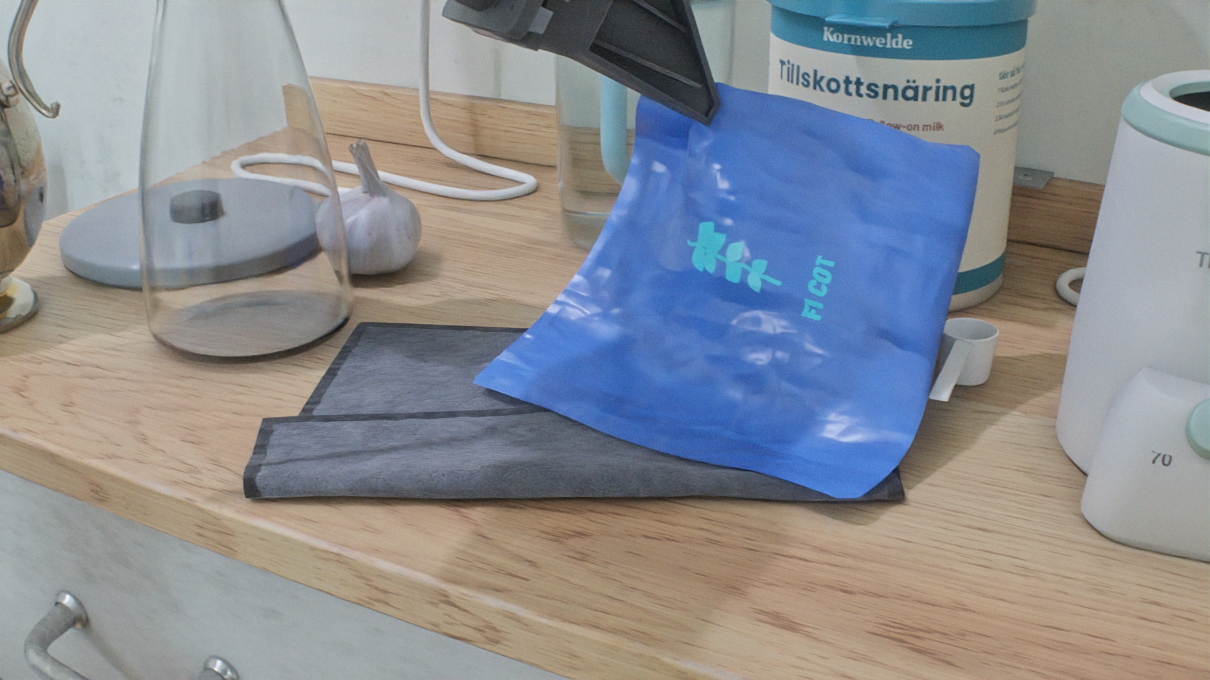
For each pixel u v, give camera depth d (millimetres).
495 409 586
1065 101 757
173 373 632
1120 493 480
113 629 617
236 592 557
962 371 607
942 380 563
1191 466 462
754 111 579
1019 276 736
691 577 475
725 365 578
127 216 793
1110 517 485
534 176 909
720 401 576
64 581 624
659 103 588
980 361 604
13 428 581
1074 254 767
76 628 628
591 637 447
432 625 483
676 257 602
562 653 456
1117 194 503
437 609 478
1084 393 526
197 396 610
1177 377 483
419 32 899
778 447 546
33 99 643
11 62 635
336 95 999
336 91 997
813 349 557
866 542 494
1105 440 485
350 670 538
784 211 568
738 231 569
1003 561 479
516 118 928
